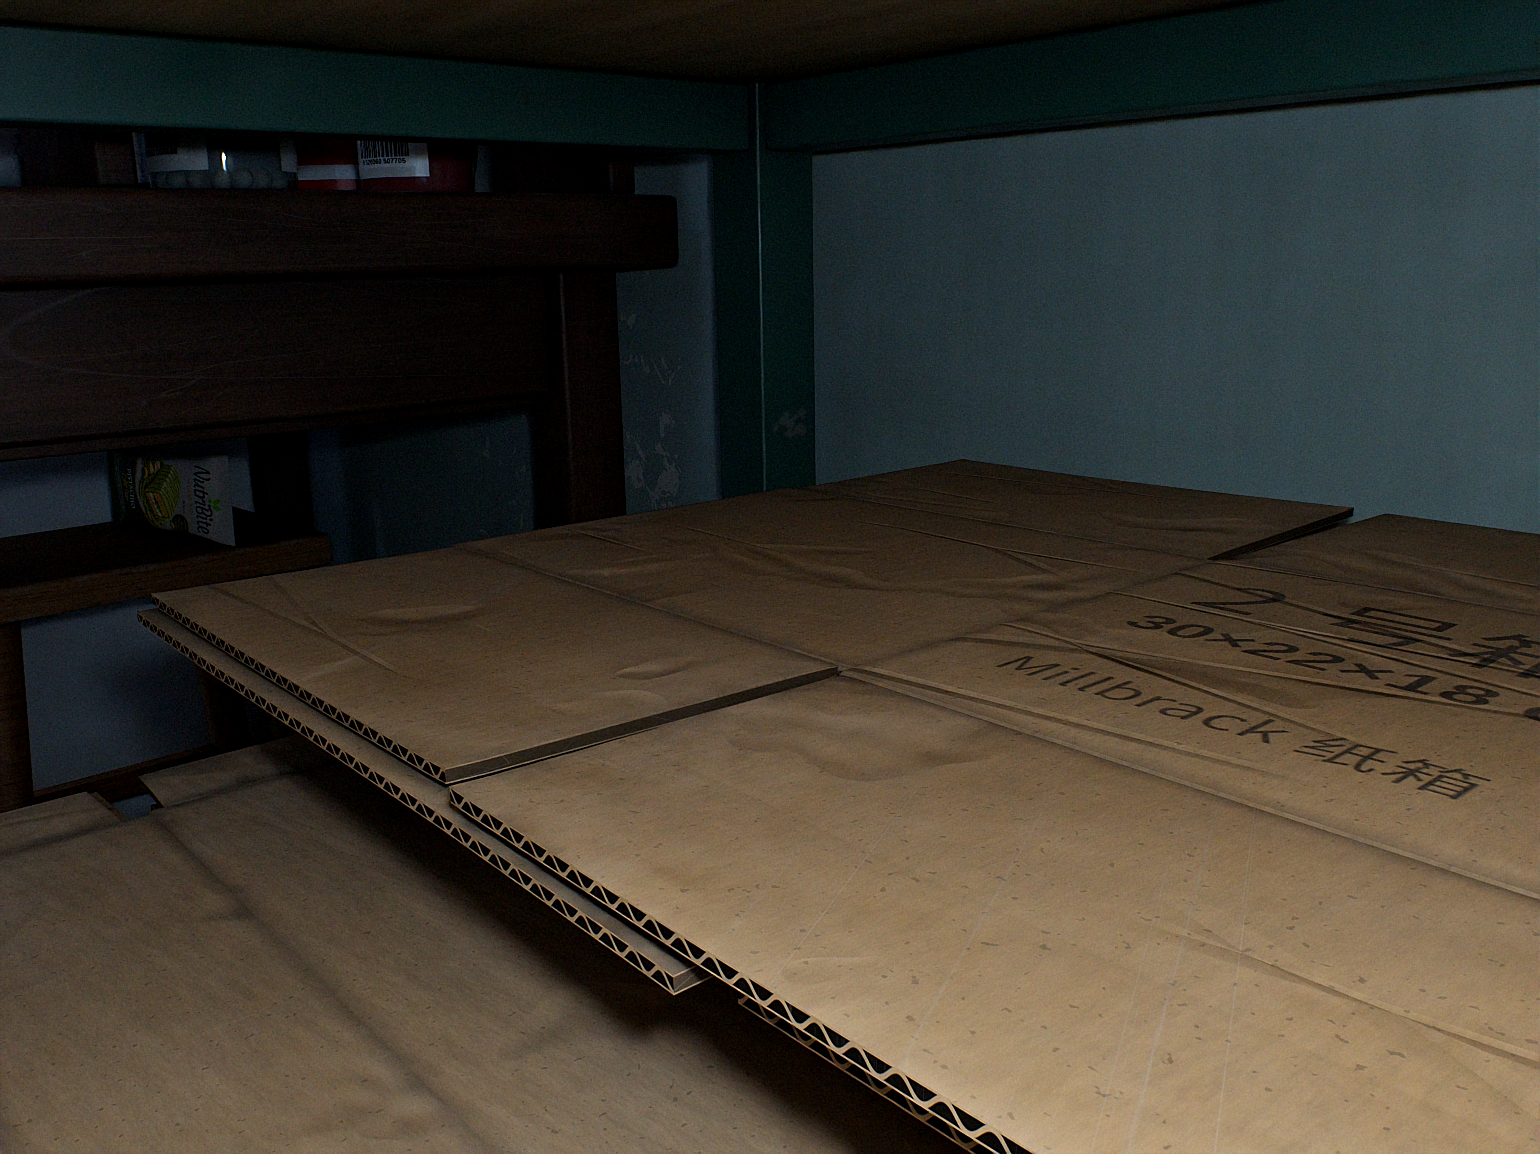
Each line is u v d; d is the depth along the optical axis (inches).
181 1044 11.34
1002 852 8.81
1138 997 7.06
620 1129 10.14
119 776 49.17
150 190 25.38
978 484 22.86
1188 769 10.19
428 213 29.07
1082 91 21.39
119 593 40.99
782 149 27.19
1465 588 15.30
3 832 15.70
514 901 13.78
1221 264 23.23
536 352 33.41
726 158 28.10
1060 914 7.97
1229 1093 6.23
